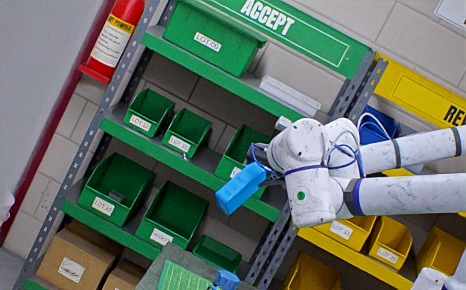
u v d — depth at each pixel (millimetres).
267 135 4189
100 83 4237
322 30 3648
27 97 207
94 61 4068
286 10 3651
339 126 2634
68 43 216
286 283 4015
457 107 3635
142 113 4125
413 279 3820
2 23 170
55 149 4308
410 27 4046
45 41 199
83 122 4273
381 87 3656
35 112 219
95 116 3799
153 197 4291
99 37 4074
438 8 4017
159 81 4205
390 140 2831
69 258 3977
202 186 4258
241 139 4146
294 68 4129
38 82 209
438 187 2098
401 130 3788
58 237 3970
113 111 3973
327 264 4249
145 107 4120
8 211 4100
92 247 4052
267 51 4131
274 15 3659
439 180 2106
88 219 3873
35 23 187
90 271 3973
